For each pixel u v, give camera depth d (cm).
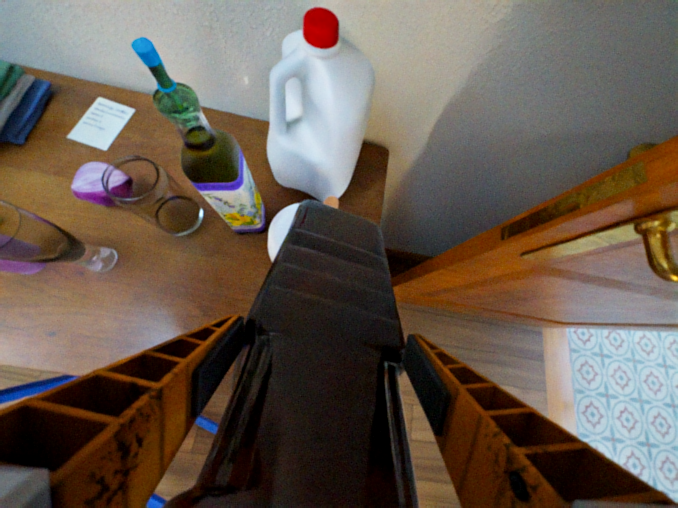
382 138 53.7
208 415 101.5
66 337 37.0
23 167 42.9
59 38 43.3
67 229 41.1
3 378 96.2
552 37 32.1
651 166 21.0
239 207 33.9
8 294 37.6
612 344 133.4
